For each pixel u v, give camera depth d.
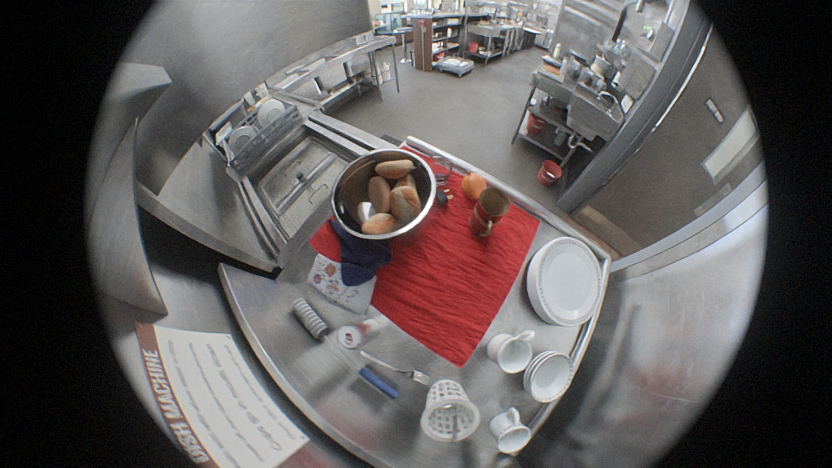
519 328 0.400
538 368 0.303
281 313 0.347
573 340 0.359
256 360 0.191
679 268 0.168
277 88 1.257
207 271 0.238
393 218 0.500
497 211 0.487
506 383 0.329
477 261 0.493
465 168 0.616
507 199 0.426
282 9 0.144
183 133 0.122
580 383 0.281
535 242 0.512
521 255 0.495
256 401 0.111
